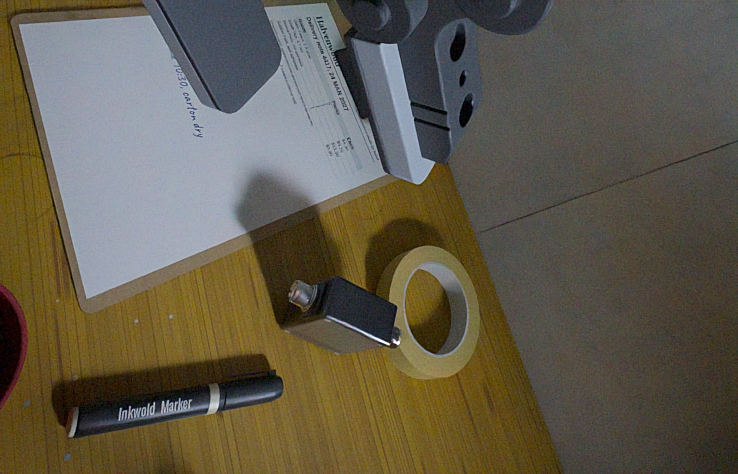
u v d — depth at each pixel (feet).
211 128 1.501
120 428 1.049
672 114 1.447
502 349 1.770
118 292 1.180
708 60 1.381
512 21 0.197
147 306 1.210
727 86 1.350
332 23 1.999
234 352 1.274
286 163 1.594
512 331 1.836
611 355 1.578
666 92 1.458
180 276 1.281
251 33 0.404
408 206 1.817
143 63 1.470
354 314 1.252
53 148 1.236
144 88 1.438
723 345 1.360
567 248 1.680
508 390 1.706
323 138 1.721
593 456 1.622
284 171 1.577
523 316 1.803
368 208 1.712
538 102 1.753
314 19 1.952
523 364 1.804
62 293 1.126
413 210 1.822
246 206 1.454
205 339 1.249
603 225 1.593
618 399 1.563
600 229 1.600
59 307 1.112
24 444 0.985
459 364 1.553
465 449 1.518
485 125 1.915
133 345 1.159
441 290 1.733
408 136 0.298
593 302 1.618
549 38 1.721
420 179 0.327
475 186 1.951
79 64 1.363
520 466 1.601
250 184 1.492
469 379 1.637
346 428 1.347
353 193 1.692
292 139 1.647
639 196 1.514
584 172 1.636
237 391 1.190
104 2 1.496
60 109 1.285
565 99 1.681
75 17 1.416
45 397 1.033
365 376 1.442
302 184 1.593
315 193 1.606
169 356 1.189
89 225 1.206
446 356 1.538
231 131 1.534
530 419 1.705
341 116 1.811
